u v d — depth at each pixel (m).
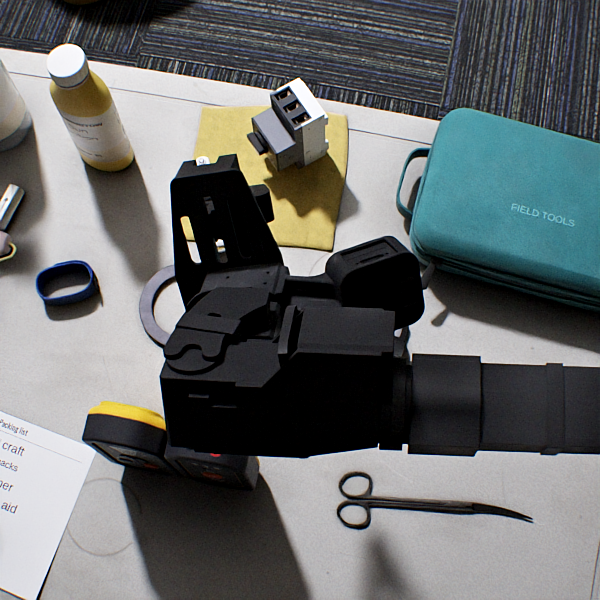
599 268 0.791
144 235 0.887
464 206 0.812
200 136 0.918
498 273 0.812
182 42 1.831
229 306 0.484
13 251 0.869
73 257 0.882
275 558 0.785
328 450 0.450
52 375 0.844
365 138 0.915
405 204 0.890
